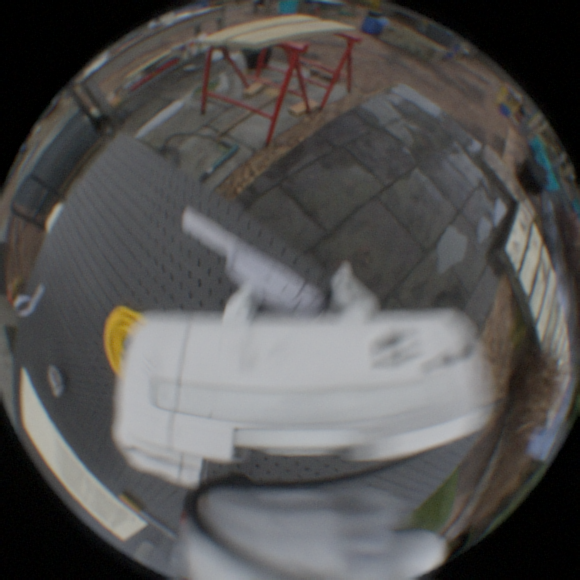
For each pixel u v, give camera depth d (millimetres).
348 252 1180
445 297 1186
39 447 244
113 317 327
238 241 369
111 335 322
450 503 1005
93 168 375
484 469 1041
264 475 325
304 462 332
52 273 339
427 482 331
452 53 1829
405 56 1644
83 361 326
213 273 361
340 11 2074
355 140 1277
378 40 1697
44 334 319
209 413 88
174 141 1221
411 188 1256
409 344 105
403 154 1291
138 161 381
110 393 324
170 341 109
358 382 95
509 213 1334
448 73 1720
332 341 109
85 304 340
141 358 101
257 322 117
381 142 1291
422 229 1225
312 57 1431
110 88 1353
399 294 1171
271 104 1290
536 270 1177
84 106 794
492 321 1197
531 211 1331
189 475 73
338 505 56
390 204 1231
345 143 1272
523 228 1172
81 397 314
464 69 1991
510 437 1031
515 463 956
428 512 990
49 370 285
